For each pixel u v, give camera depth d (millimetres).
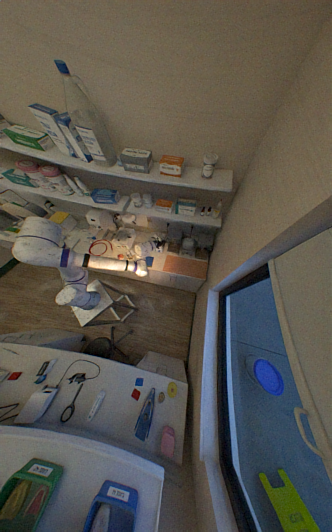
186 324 1951
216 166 865
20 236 566
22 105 898
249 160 810
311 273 342
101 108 778
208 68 607
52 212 1674
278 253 486
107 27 612
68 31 651
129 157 785
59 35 666
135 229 1693
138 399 999
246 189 774
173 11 557
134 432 847
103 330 1912
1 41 744
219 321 997
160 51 607
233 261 732
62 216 1598
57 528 599
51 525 602
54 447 665
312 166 358
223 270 888
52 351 1149
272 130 645
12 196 1717
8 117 979
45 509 614
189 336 1874
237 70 600
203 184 787
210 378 863
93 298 1159
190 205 1077
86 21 621
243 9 534
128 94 709
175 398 1000
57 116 757
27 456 663
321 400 297
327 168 319
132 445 910
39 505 612
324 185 312
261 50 570
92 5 597
